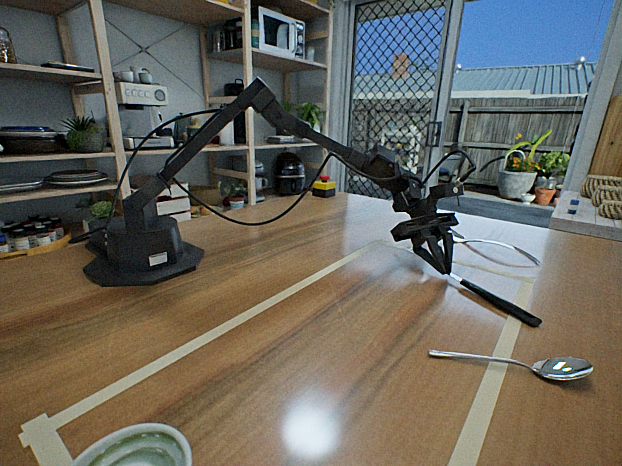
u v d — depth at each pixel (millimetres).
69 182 1519
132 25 1980
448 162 4645
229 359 401
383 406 341
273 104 569
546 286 611
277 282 596
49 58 1725
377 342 441
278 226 913
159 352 410
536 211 4511
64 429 306
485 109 5766
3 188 1373
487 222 1010
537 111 5336
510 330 475
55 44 1731
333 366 395
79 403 334
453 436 310
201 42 2297
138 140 1719
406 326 477
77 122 1536
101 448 270
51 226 1574
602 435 316
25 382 358
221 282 590
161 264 618
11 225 1486
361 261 697
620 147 1789
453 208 4542
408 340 447
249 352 415
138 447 279
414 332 464
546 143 5360
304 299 542
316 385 366
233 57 2323
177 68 2242
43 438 297
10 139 1358
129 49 1997
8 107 1648
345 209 1113
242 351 416
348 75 2866
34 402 334
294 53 2453
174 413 326
